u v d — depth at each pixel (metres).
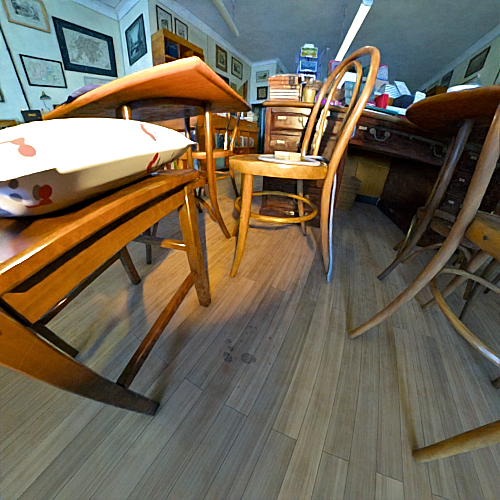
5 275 0.076
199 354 0.442
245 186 0.545
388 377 0.347
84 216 0.145
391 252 0.885
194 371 0.398
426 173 0.869
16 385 0.253
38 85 1.381
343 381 0.362
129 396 0.221
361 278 0.707
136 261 0.790
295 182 1.010
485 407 0.216
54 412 0.236
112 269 0.729
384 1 1.366
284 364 0.420
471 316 0.453
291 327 0.524
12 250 0.089
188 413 0.304
